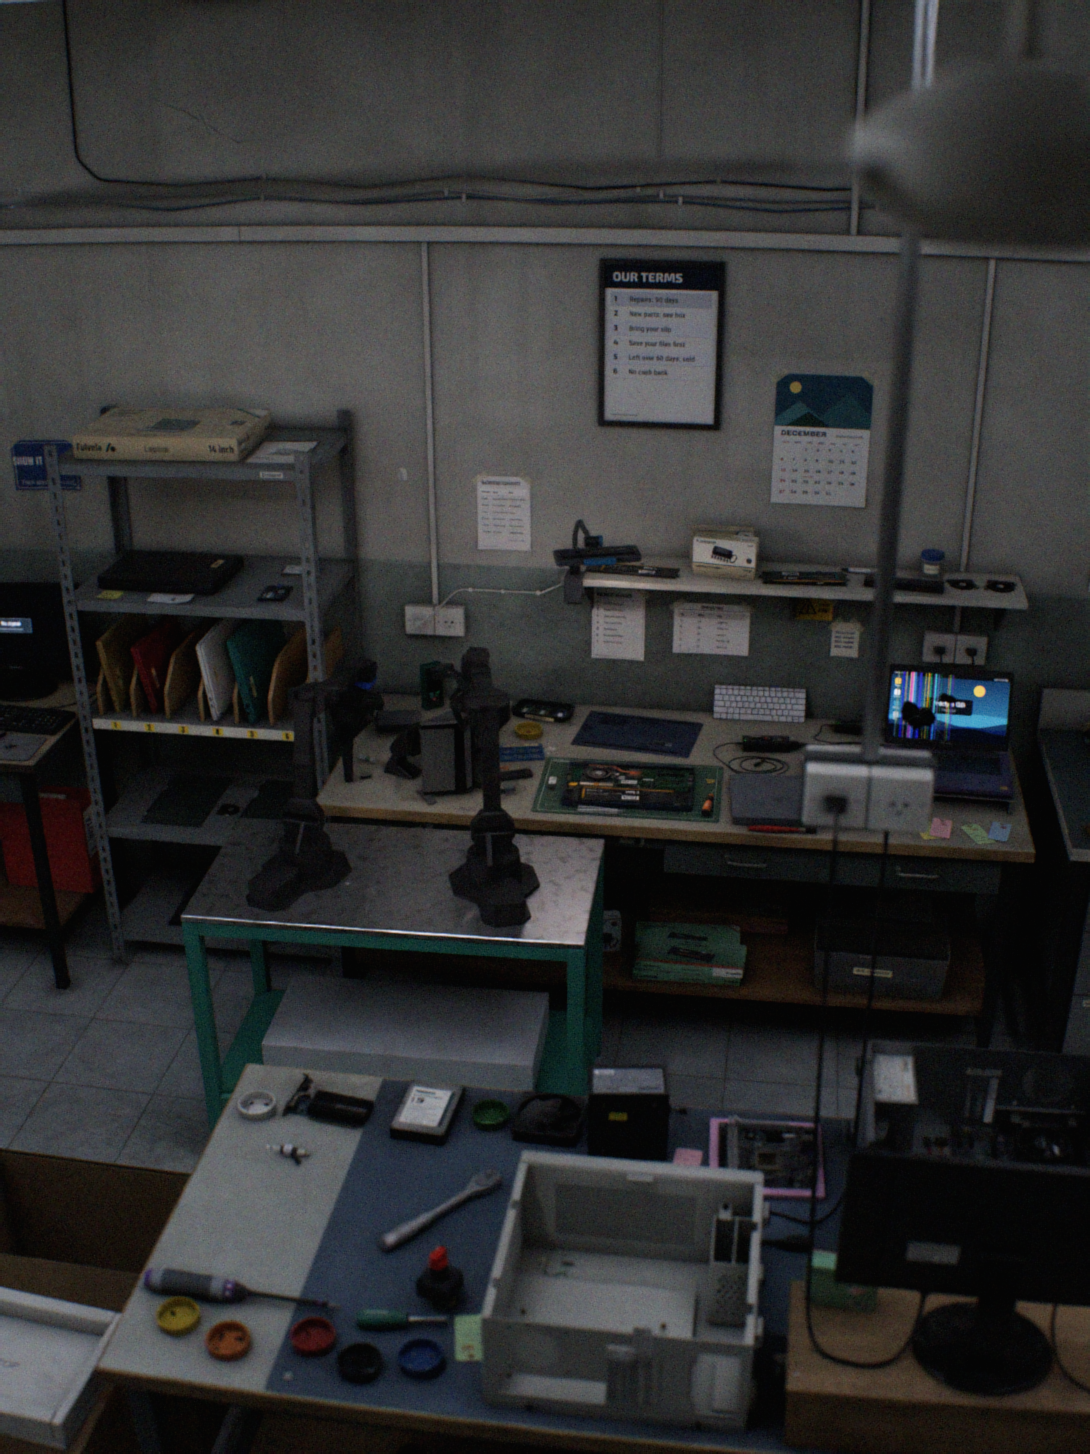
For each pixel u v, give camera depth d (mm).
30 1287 2965
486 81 3957
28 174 4221
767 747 4361
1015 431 4144
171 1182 3203
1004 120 887
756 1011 4588
